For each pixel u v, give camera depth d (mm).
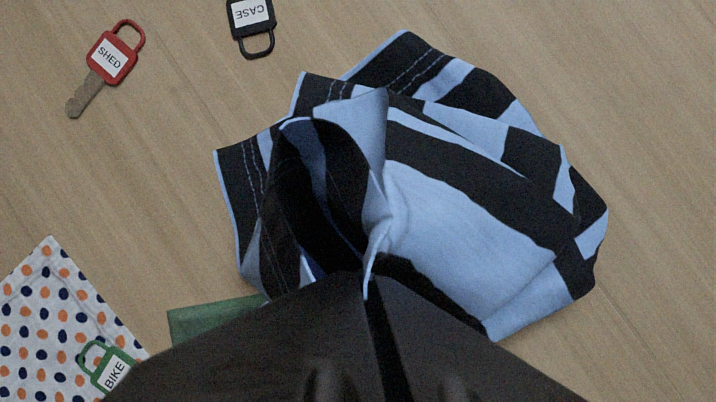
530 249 174
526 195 176
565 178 185
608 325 201
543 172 186
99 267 232
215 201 224
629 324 200
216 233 224
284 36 220
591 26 202
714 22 196
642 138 199
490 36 208
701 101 196
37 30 237
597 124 202
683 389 197
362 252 141
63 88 235
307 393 58
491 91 201
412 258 126
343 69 216
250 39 222
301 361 63
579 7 203
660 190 198
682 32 197
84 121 233
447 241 140
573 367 203
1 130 239
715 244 195
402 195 135
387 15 214
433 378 66
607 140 201
